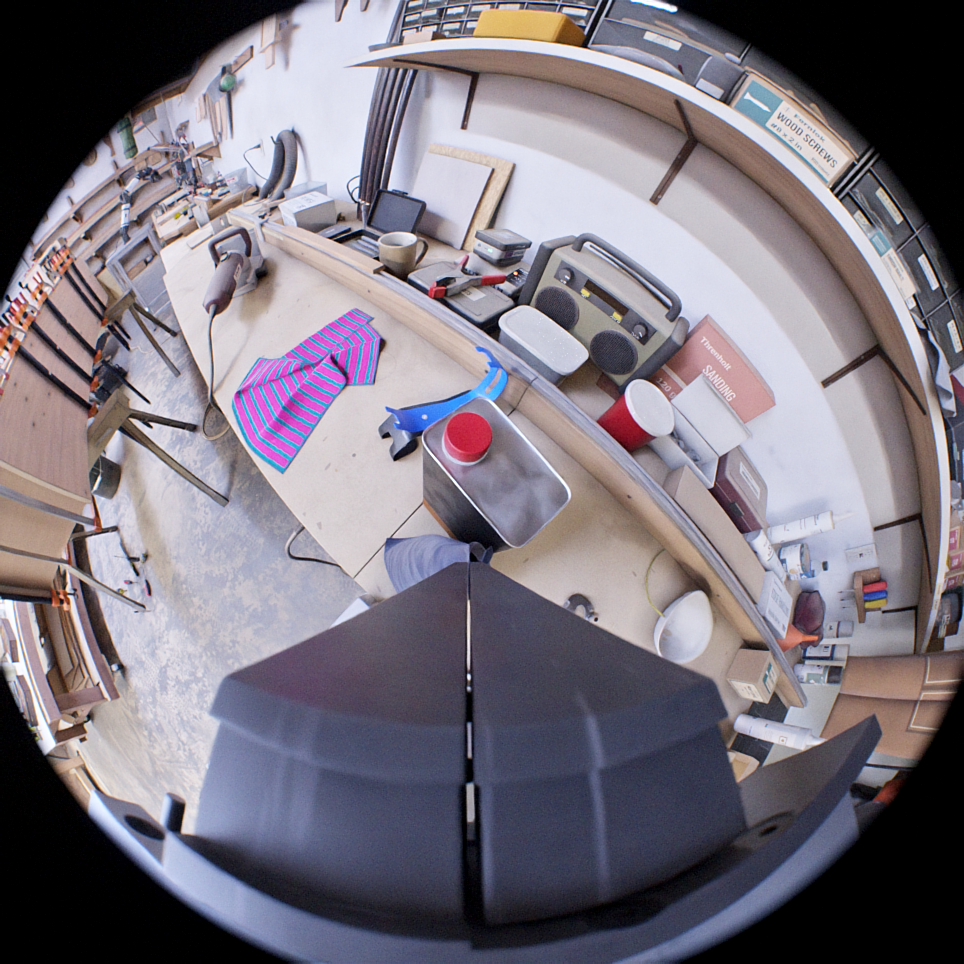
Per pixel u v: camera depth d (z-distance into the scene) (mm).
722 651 401
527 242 459
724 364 378
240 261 359
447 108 258
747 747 330
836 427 282
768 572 447
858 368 178
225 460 1082
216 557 946
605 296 375
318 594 1037
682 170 198
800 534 421
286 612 975
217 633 837
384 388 412
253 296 418
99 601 539
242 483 1080
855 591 311
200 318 374
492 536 205
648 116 137
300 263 471
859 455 249
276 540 1055
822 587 476
